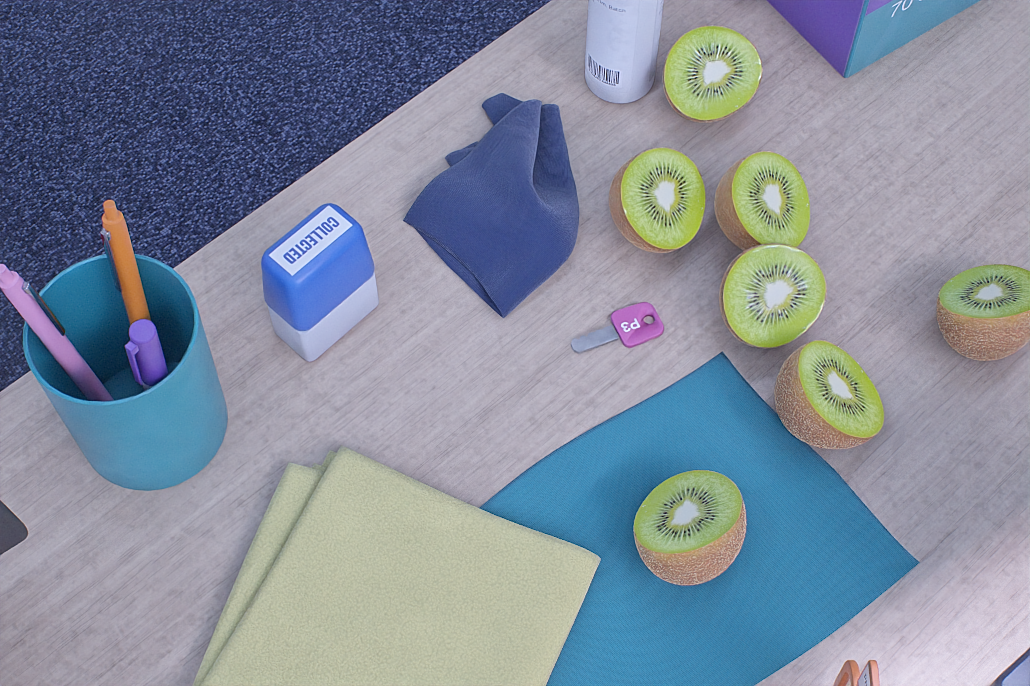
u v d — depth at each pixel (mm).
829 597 758
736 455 795
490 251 843
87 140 1795
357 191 875
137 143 1793
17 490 788
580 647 747
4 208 1750
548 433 803
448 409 809
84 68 1846
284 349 827
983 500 784
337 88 1830
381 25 1876
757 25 933
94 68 1846
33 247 1725
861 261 852
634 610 756
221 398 785
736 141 891
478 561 756
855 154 887
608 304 839
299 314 781
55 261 1716
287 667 732
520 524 778
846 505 782
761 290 801
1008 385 815
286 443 800
